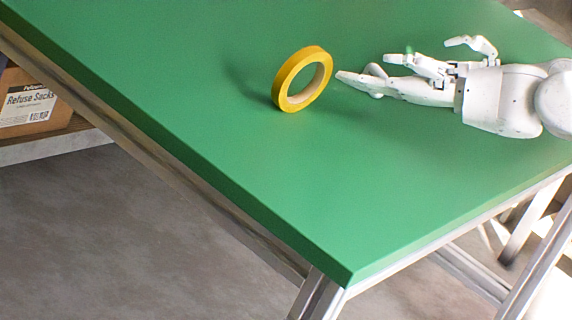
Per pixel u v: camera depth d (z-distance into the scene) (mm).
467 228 1986
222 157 1712
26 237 2737
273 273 3018
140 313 2674
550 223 3512
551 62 2073
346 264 1607
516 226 3786
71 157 3088
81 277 2696
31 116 2866
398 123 2051
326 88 2051
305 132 1882
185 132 1729
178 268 2873
